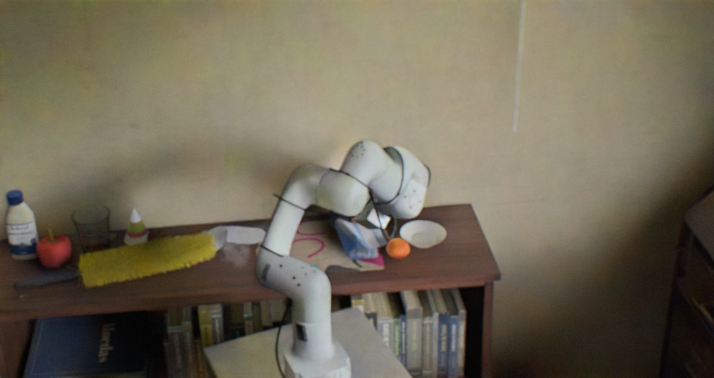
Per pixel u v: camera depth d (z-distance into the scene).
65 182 2.767
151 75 2.624
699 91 2.686
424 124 2.710
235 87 2.645
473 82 2.656
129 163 2.744
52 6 2.530
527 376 3.125
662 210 2.855
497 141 2.740
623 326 3.042
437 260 2.598
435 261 2.595
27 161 2.734
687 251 2.741
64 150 2.721
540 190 2.816
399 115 2.696
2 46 2.577
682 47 2.627
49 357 2.778
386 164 2.244
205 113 2.679
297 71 2.628
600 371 3.120
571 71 2.649
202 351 2.699
